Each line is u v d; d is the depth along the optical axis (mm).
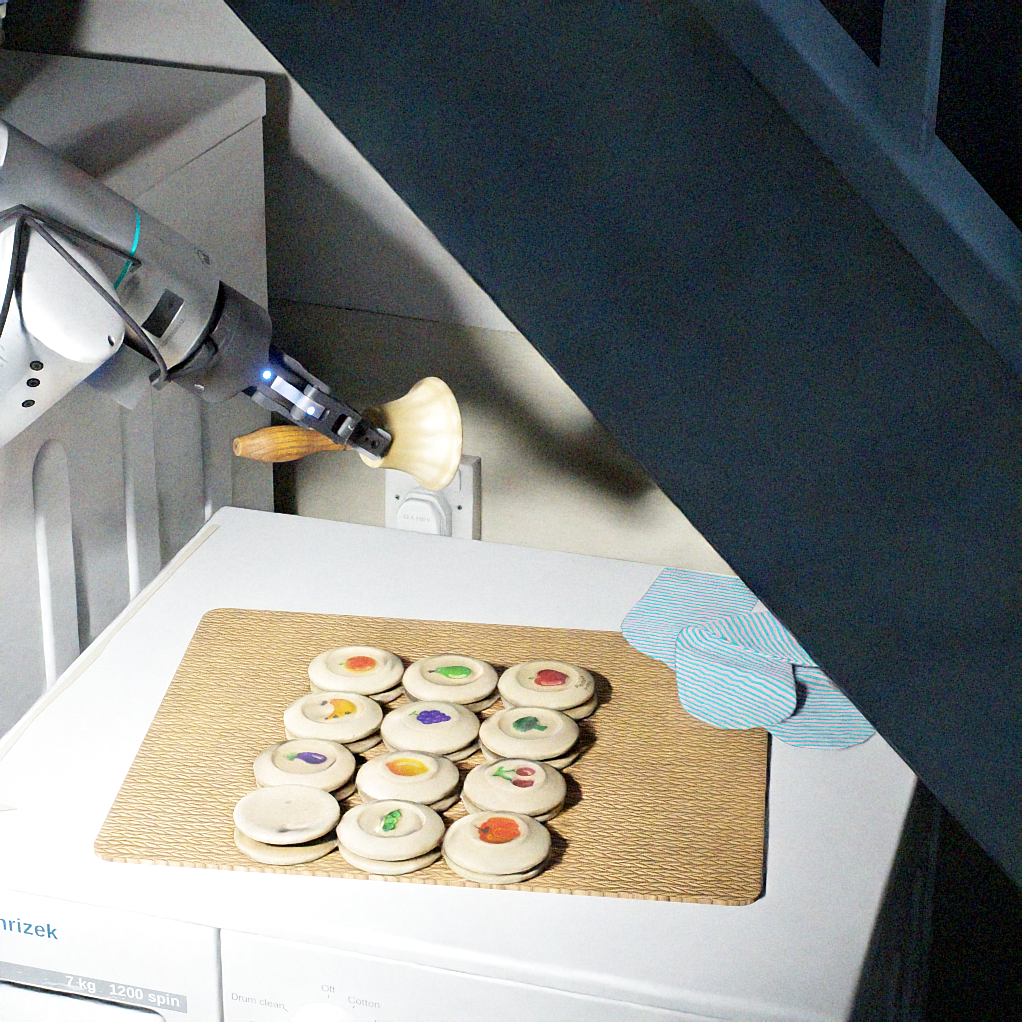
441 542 2004
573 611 1900
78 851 1597
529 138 1149
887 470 1152
